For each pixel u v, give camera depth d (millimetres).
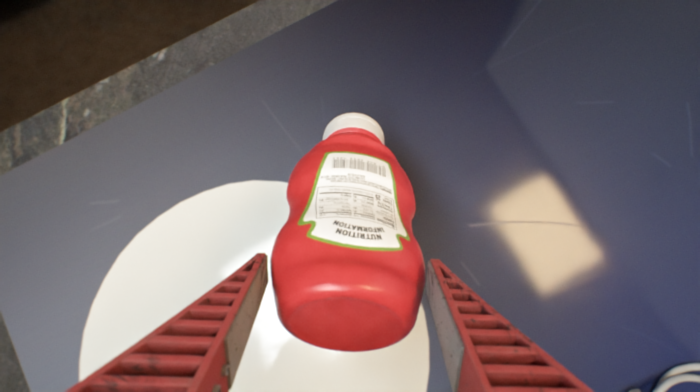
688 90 401
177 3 1460
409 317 170
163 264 373
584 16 420
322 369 352
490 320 143
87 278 372
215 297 149
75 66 1414
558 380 119
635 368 348
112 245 378
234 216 382
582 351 352
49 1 1471
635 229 373
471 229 376
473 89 405
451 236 375
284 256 179
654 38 414
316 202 203
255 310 165
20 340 361
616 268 366
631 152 389
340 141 245
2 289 371
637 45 412
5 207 387
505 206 380
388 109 402
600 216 376
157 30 1439
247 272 168
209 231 379
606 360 350
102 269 373
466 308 152
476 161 389
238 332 140
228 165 392
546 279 365
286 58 416
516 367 120
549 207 379
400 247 186
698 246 369
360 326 175
